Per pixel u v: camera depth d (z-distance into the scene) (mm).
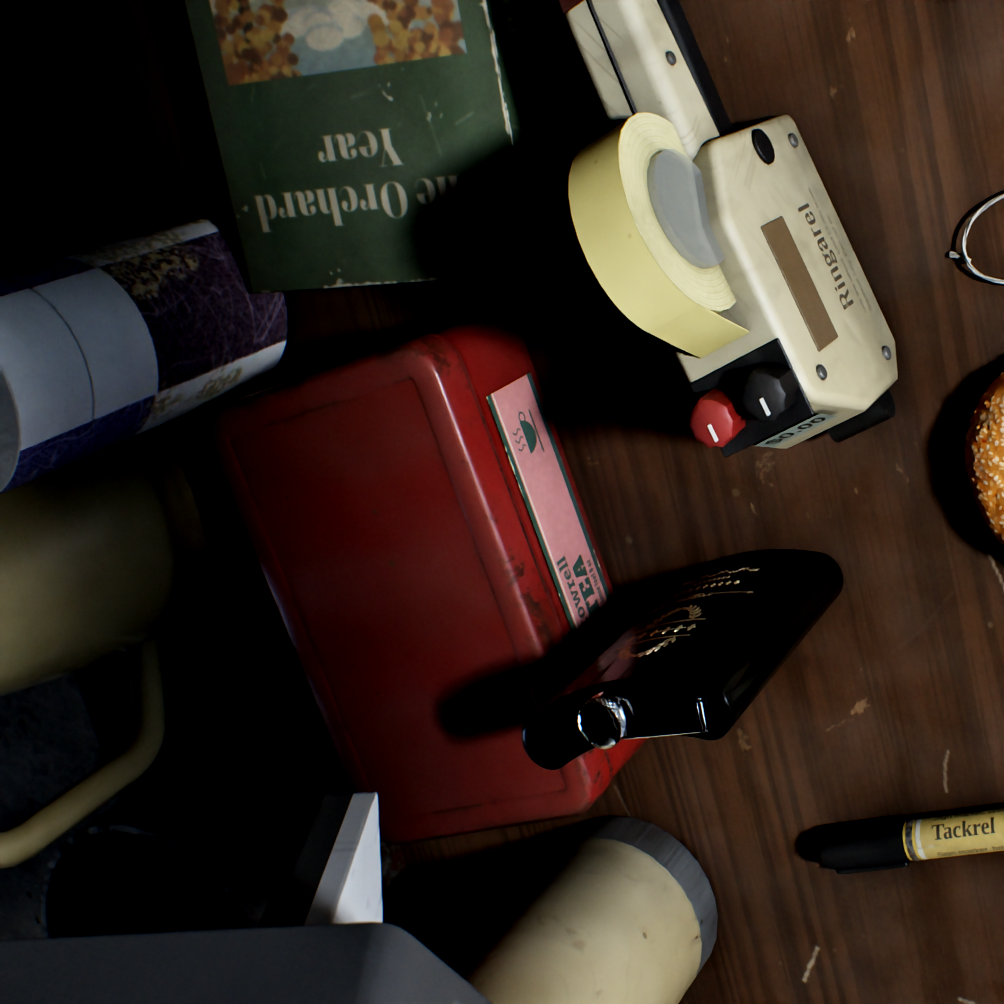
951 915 687
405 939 147
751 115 599
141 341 626
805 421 547
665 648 576
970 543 624
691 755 710
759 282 521
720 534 666
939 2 559
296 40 627
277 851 732
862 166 589
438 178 624
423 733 672
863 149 587
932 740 661
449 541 633
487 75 600
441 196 626
